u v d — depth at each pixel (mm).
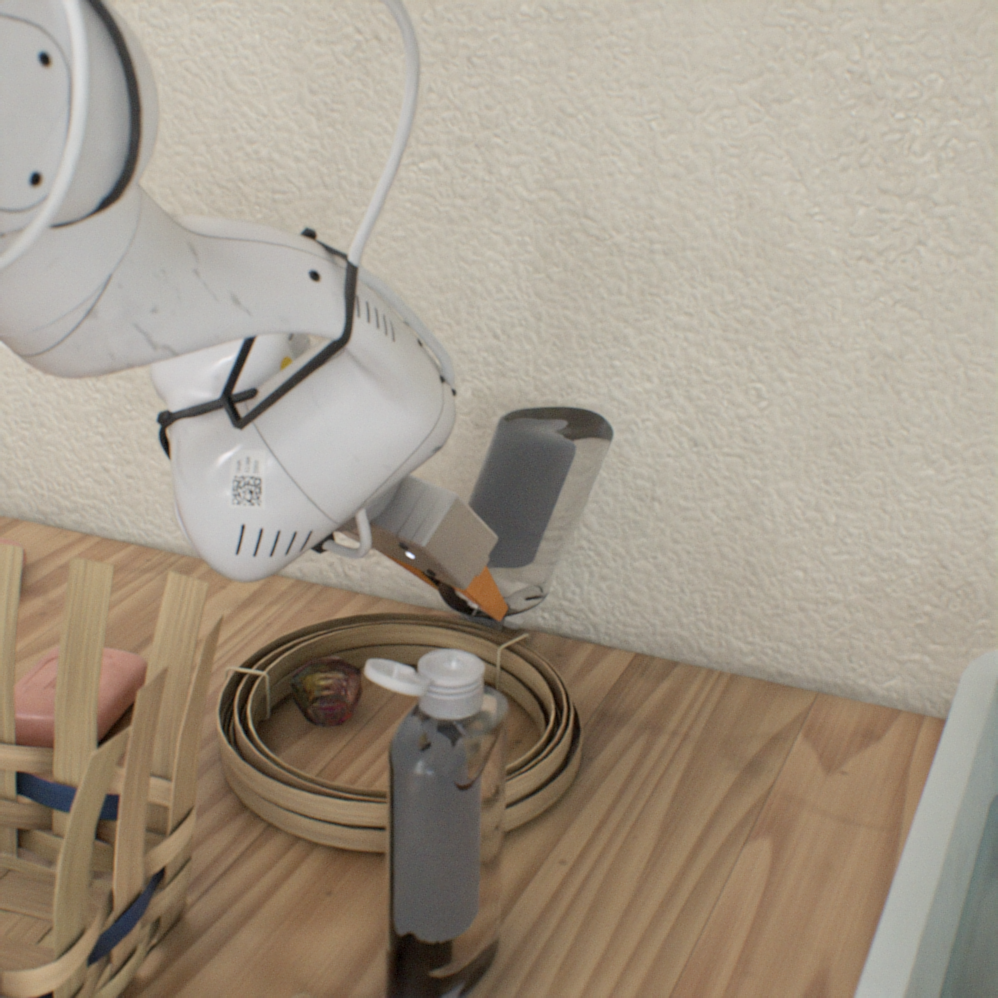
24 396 1233
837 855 892
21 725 947
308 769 952
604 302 1037
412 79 673
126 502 1232
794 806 933
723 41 955
